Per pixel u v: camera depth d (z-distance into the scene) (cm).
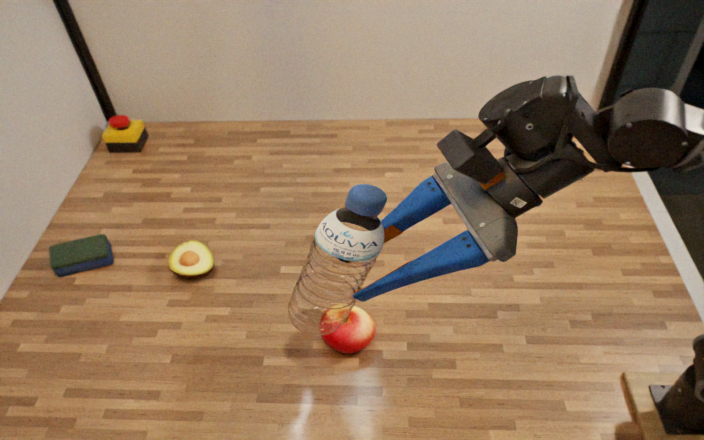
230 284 104.3
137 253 111.3
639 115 48.2
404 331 95.0
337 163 128.7
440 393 86.5
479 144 52.8
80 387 90.4
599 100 133.2
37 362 94.2
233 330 96.9
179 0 120.4
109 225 117.6
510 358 90.2
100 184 127.6
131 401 88.2
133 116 143.9
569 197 116.7
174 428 84.6
